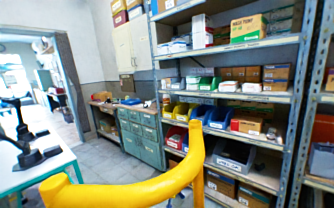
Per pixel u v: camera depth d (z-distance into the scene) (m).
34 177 0.904
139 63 1.822
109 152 2.563
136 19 1.659
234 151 1.475
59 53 2.529
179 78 1.517
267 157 1.343
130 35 1.799
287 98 0.828
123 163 2.225
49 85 6.469
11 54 7.096
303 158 0.851
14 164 1.044
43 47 5.105
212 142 1.654
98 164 2.247
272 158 1.323
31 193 1.782
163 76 2.022
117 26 1.952
